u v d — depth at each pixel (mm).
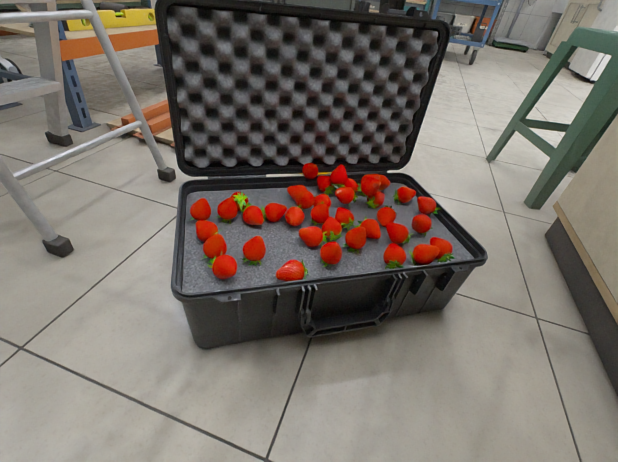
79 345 490
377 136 682
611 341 555
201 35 491
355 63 589
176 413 430
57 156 623
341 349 530
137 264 631
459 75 2517
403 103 644
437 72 619
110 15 1156
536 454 435
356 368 506
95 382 452
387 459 413
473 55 2881
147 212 763
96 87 1428
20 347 480
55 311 531
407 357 531
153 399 441
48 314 526
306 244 520
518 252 787
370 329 567
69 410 420
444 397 484
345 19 547
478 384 506
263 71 554
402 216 629
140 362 479
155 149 837
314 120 620
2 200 743
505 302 651
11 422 403
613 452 447
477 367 529
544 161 1276
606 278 579
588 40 865
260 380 476
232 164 633
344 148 679
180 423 421
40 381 444
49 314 526
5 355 467
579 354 570
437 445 431
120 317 535
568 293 691
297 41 535
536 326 610
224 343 501
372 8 4662
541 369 538
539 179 945
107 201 781
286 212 557
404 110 665
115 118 1180
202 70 523
